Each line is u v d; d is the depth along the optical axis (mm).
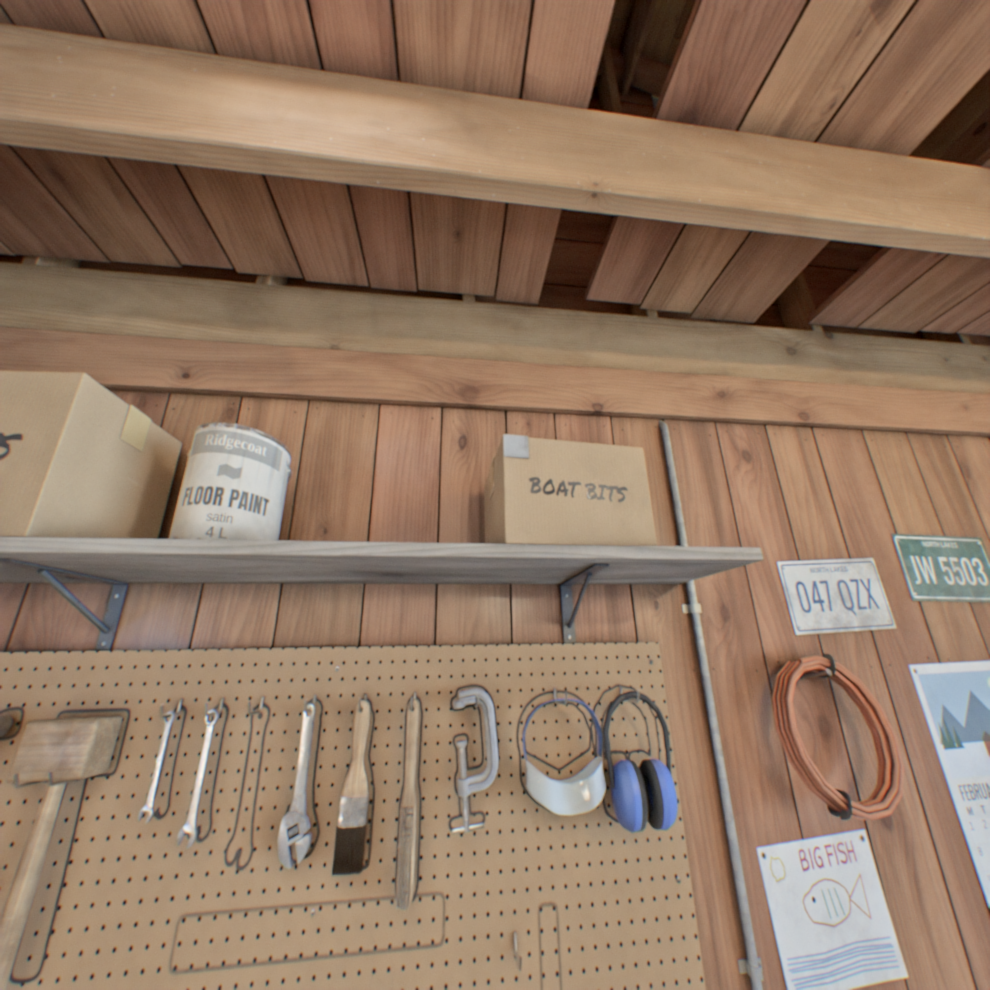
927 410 1129
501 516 649
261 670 726
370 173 613
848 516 1011
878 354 1208
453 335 1043
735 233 922
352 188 819
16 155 756
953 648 932
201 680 710
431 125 639
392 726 723
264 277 1038
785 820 776
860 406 1104
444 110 655
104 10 588
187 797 657
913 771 834
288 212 862
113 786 650
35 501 554
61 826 627
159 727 682
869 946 726
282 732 700
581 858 695
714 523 959
